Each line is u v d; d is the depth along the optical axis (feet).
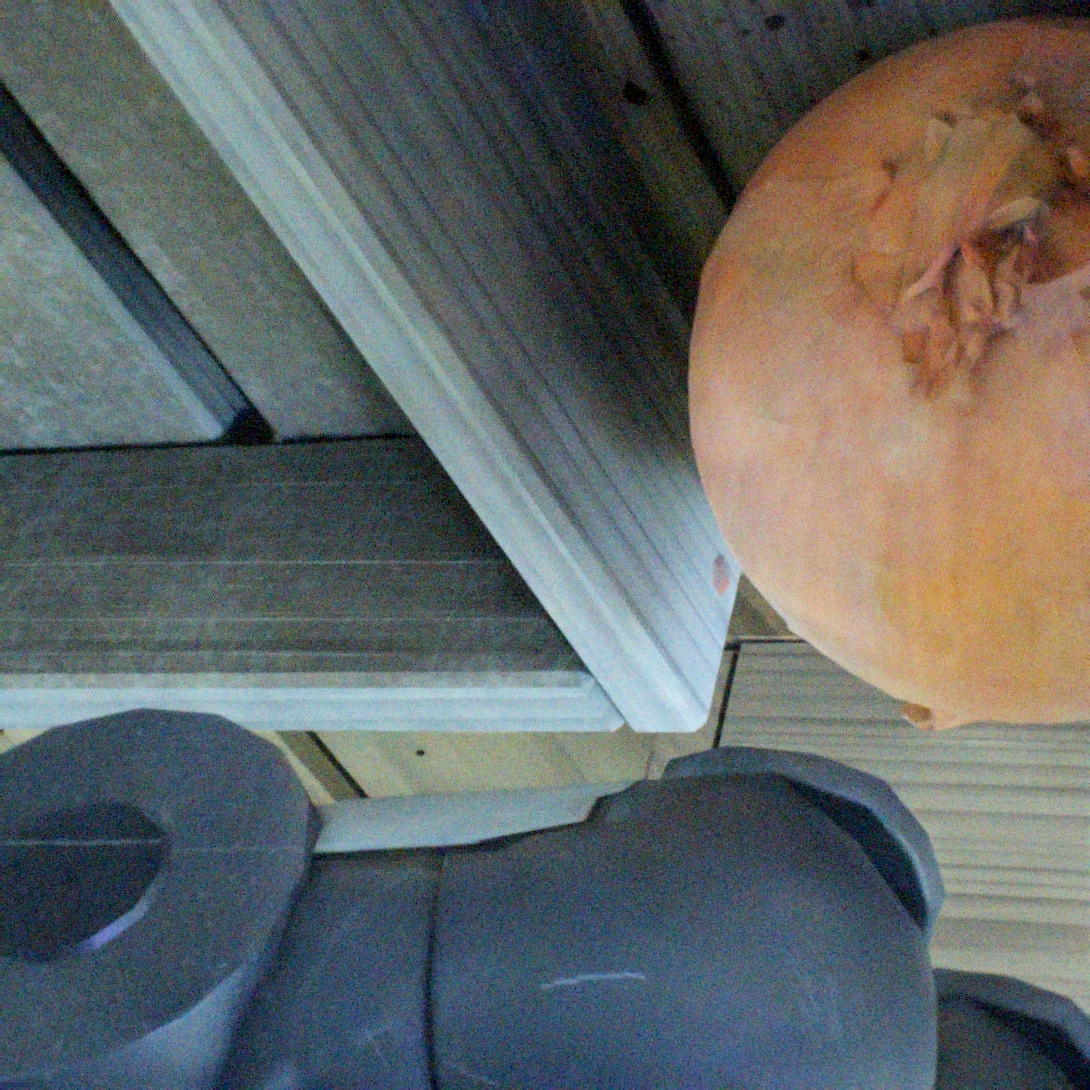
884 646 1.026
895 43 1.142
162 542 1.406
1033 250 0.964
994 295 0.959
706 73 1.181
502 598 1.310
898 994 0.479
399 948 0.481
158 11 0.956
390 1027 0.478
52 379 1.418
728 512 1.057
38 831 0.516
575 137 1.185
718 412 1.042
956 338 0.961
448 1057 0.474
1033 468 0.966
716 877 0.474
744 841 0.478
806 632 1.065
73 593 1.409
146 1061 0.479
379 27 1.047
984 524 0.976
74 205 1.328
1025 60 1.023
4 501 1.460
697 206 1.257
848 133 1.040
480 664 1.295
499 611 1.307
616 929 0.471
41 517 1.445
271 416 1.403
